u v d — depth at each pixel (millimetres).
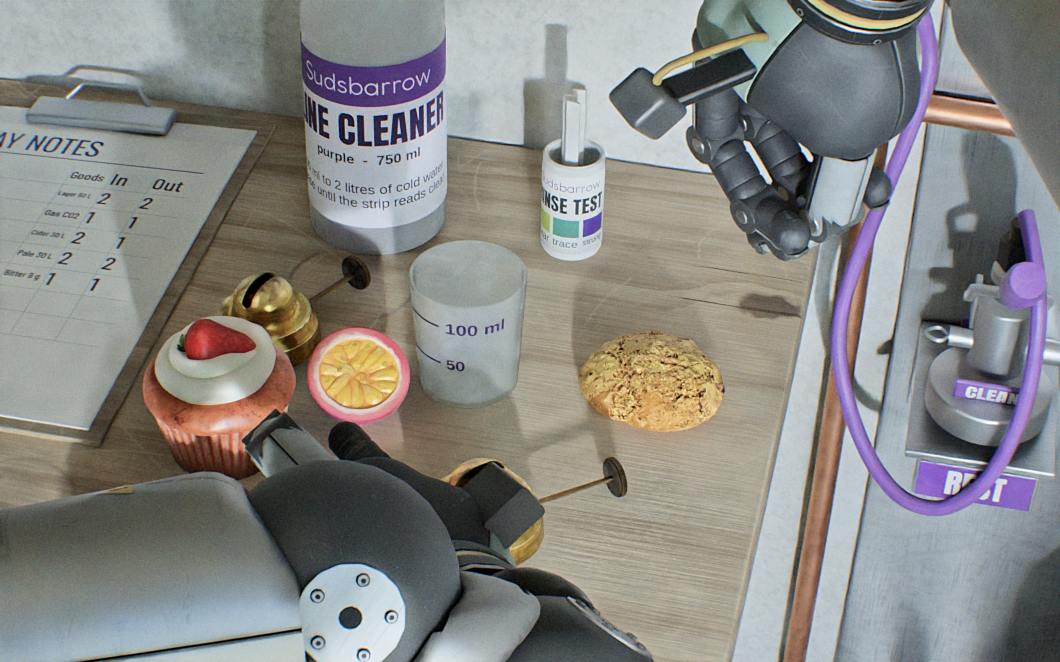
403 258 1080
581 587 873
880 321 1198
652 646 844
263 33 1176
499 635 536
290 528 518
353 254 1082
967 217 1125
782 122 707
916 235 1141
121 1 1186
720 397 975
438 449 949
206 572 502
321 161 1052
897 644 1352
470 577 561
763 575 1354
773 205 760
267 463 709
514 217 1115
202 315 1033
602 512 915
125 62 1214
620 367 971
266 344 911
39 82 1240
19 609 486
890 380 1211
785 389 994
